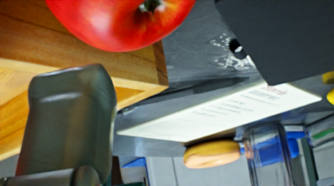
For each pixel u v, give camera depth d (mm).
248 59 438
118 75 271
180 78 461
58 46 245
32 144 87
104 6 173
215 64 440
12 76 353
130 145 712
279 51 379
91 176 78
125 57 280
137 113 552
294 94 580
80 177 76
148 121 594
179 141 743
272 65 410
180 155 864
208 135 737
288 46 371
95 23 179
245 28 325
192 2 195
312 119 763
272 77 443
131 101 315
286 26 333
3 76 350
